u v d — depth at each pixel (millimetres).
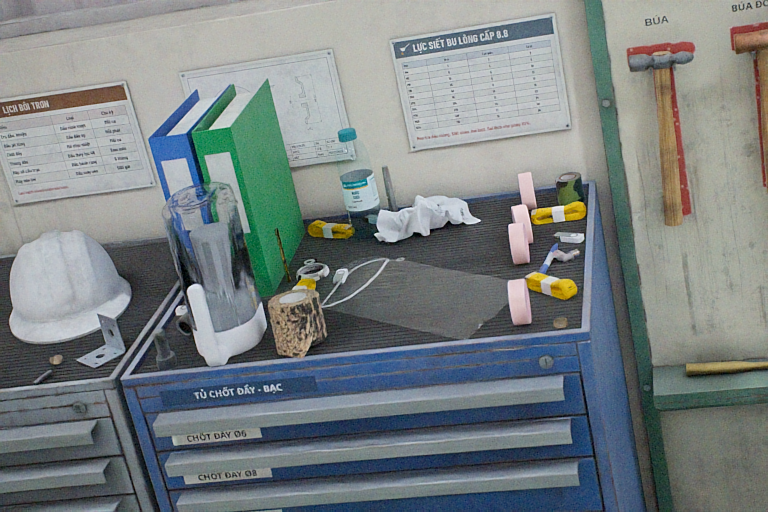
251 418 2061
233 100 2414
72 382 2138
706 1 2305
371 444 2050
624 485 2242
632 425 2674
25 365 2261
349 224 2507
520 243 2189
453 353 1994
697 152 2418
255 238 2282
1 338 2393
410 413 2009
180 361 2149
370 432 2080
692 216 2470
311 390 2061
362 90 2511
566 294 2063
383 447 2042
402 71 2476
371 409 2017
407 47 2455
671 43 2343
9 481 2190
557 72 2427
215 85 2551
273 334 2171
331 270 2373
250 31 2501
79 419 2159
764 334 2544
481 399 1978
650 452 2689
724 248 2485
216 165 2235
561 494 2063
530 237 2273
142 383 2109
